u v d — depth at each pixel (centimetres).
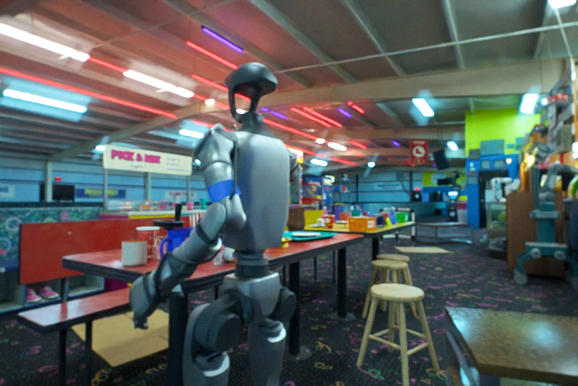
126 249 110.3
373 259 350.2
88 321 150.0
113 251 144.8
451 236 761.8
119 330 245.1
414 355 205.9
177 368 129.4
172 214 385.6
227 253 117.2
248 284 79.9
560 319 143.8
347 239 189.9
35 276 154.1
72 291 322.3
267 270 86.0
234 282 82.0
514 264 425.3
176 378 129.2
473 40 602.0
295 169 102.7
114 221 186.5
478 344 118.8
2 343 224.1
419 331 244.1
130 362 197.3
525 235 419.8
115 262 118.2
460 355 136.4
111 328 249.0
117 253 139.1
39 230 155.8
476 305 305.2
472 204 1195.1
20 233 149.8
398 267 262.1
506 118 1145.4
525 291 352.7
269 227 83.8
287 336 235.3
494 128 1164.0
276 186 85.4
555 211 404.1
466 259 549.9
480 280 402.5
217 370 77.2
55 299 296.4
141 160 406.7
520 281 379.6
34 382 175.5
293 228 225.8
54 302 299.2
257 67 83.3
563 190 666.2
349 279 408.7
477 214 1185.8
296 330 206.1
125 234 191.9
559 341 121.1
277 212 86.2
